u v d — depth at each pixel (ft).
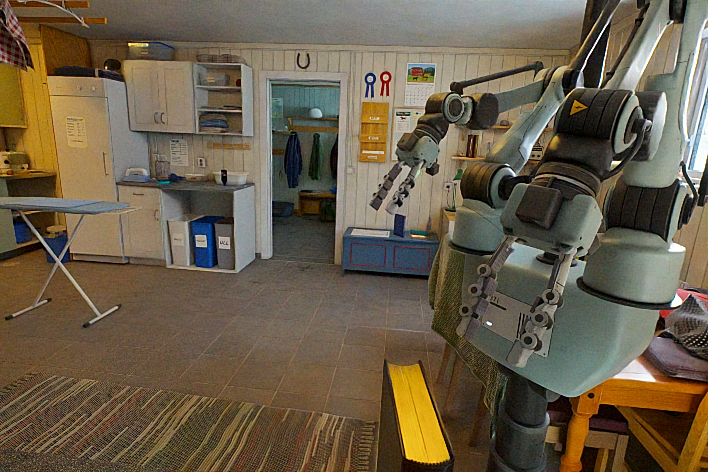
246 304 11.108
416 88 13.305
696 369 4.042
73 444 5.884
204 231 13.477
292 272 13.936
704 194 2.317
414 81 13.262
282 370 8.028
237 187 13.168
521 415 3.201
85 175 13.147
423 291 12.690
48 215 15.829
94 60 14.272
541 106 3.362
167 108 13.354
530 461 3.236
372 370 8.171
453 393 6.542
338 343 9.204
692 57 1.999
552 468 5.860
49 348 8.450
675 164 2.146
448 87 13.206
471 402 7.289
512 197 1.401
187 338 9.118
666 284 2.245
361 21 10.543
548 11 9.146
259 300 11.420
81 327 9.406
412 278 13.870
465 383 7.865
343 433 6.345
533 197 1.278
